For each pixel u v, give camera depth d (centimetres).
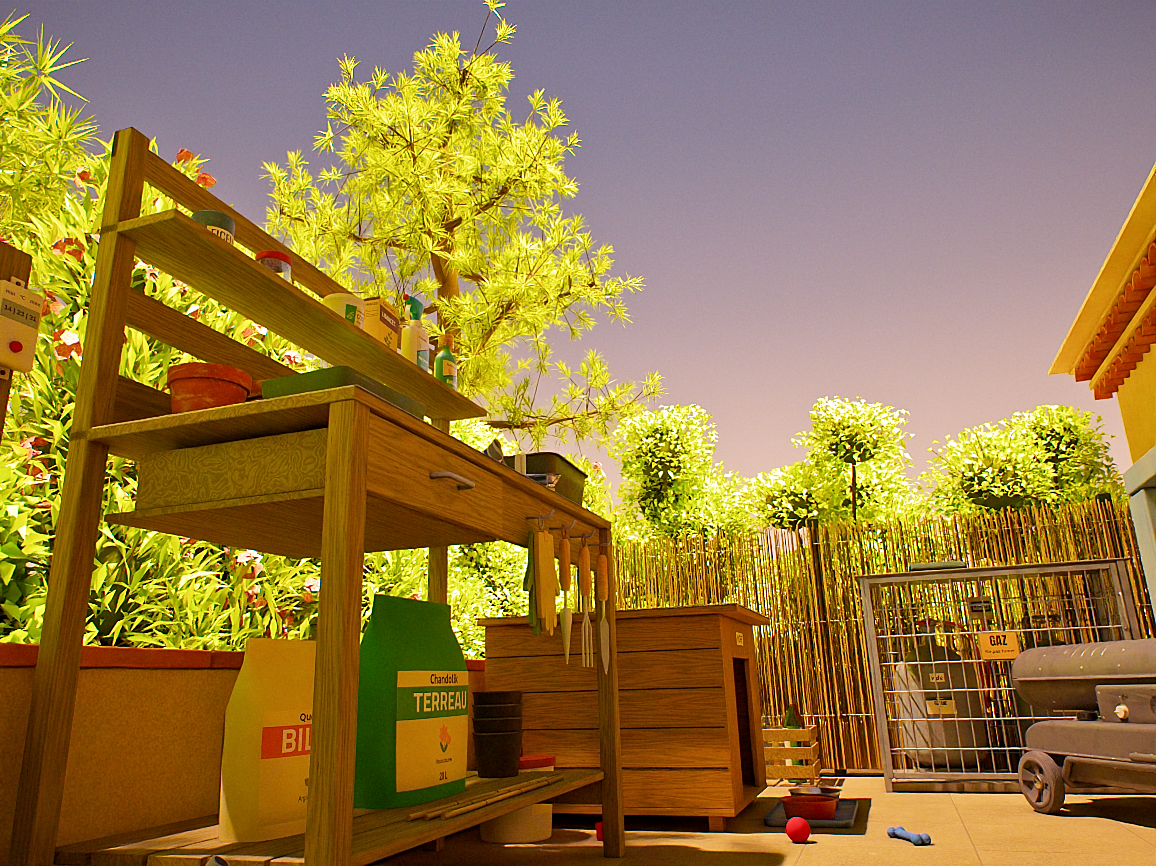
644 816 272.2
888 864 192.4
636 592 416.5
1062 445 407.4
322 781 109.1
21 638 193.4
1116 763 228.8
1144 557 64.6
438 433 146.5
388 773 161.3
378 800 160.2
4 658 129.1
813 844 218.3
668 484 484.1
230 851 122.2
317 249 575.7
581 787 217.4
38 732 126.7
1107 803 269.0
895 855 201.8
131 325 154.7
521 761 237.1
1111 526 355.3
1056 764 252.6
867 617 327.7
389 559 307.5
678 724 249.5
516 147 771.3
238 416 129.9
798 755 336.7
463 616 398.1
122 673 150.3
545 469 212.8
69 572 133.2
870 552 384.6
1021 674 285.9
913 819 250.9
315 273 210.3
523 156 743.0
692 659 253.0
